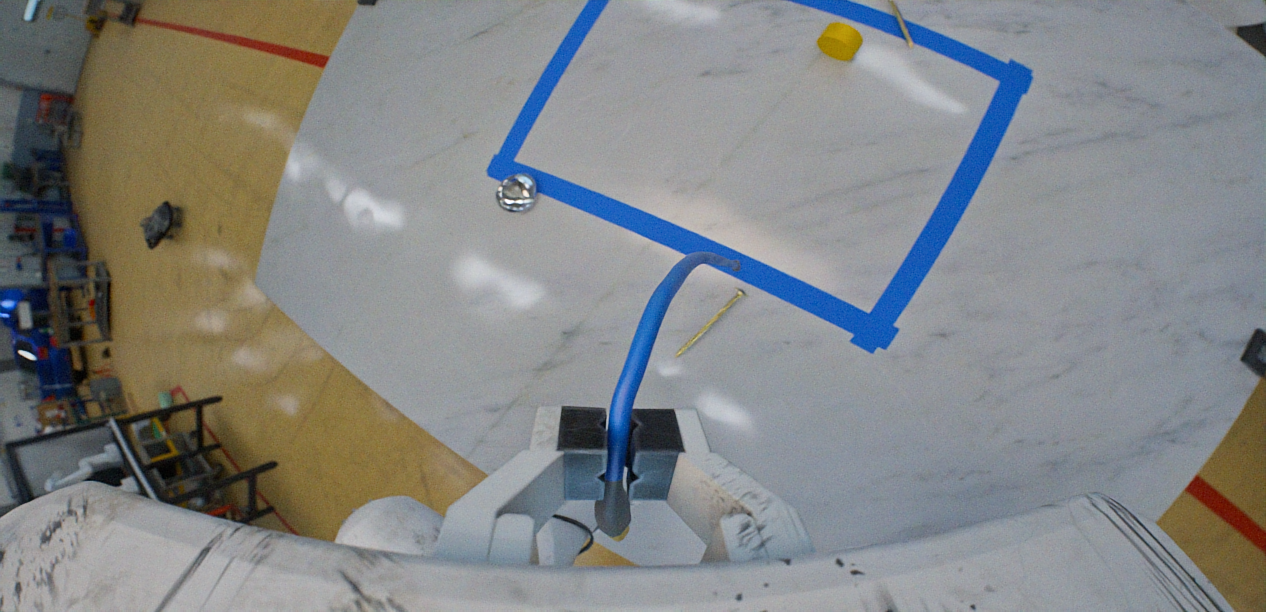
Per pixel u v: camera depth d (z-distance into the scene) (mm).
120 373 4284
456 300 669
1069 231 375
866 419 488
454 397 696
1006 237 406
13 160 5383
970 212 419
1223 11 234
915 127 426
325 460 2262
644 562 617
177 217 2797
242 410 2614
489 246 636
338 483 2251
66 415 3696
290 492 2521
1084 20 313
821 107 461
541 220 602
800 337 506
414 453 1952
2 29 3435
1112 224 351
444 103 638
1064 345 391
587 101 558
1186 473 320
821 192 477
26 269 3987
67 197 5899
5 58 3894
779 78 472
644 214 552
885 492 486
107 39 4564
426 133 656
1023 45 356
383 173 698
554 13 556
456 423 702
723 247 524
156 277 3128
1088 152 350
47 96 5246
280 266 842
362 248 734
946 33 390
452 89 630
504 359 651
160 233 2638
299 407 2282
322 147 755
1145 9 269
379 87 686
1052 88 353
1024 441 417
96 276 4052
